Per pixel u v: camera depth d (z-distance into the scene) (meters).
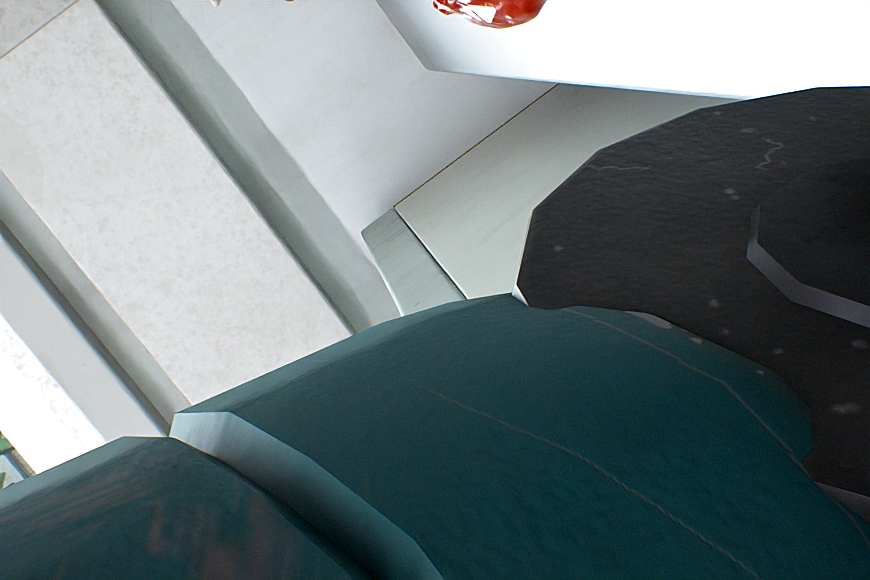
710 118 0.055
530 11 0.250
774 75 0.199
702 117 0.055
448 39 0.515
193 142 0.661
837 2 0.161
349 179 0.696
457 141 0.699
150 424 0.681
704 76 0.233
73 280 0.689
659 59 0.253
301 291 0.677
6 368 0.766
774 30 0.186
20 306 0.667
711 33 0.213
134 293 0.668
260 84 0.685
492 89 0.697
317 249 0.699
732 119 0.055
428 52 0.611
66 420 0.764
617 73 0.293
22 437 0.772
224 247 0.670
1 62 0.646
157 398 0.702
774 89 0.204
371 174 0.697
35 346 0.670
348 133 0.693
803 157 0.052
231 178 0.666
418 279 0.497
